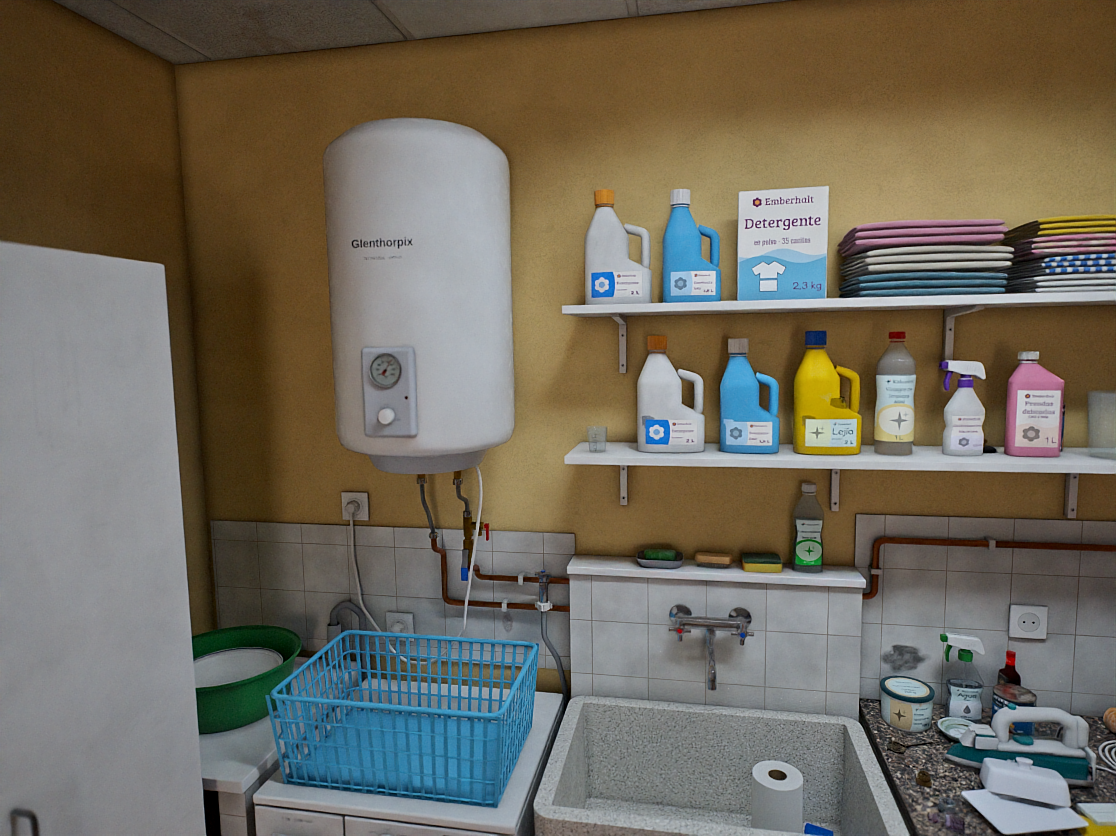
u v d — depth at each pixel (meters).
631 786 1.849
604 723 1.849
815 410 1.624
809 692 1.780
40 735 1.107
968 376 1.590
